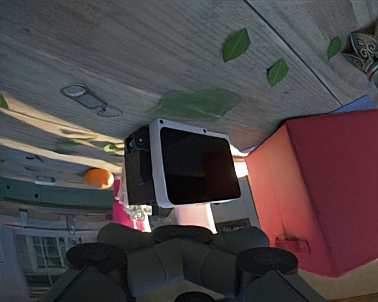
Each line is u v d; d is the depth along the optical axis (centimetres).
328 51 23.8
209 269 5.3
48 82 17.2
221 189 31.7
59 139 27.9
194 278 5.3
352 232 29.9
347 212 31.7
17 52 12.9
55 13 11.8
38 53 14.0
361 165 37.5
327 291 192.4
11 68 13.9
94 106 22.4
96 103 22.0
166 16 15.4
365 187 35.2
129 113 26.2
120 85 20.9
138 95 23.3
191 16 16.0
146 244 6.1
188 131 32.6
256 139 47.6
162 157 26.4
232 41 19.2
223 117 34.0
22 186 135.7
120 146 35.2
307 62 25.5
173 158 27.8
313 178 33.8
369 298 165.9
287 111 37.3
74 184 56.6
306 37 21.4
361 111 45.6
